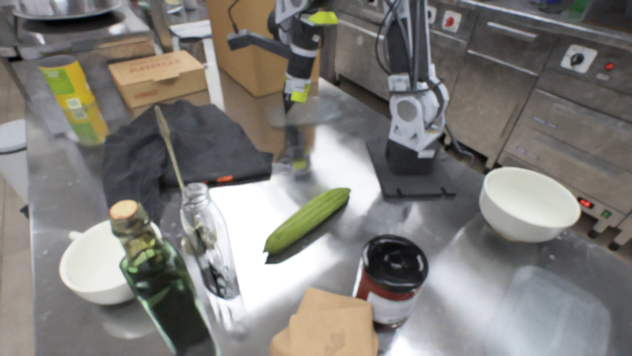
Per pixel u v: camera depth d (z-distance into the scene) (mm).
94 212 519
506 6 1569
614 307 414
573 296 424
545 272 451
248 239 484
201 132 686
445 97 528
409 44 482
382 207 541
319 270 446
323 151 659
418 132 530
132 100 765
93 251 425
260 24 728
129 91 751
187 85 824
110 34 804
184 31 1213
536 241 450
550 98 1516
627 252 1580
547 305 414
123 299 378
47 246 467
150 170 558
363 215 526
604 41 1270
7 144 1415
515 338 381
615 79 1302
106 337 372
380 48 2245
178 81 805
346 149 666
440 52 1903
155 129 699
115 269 430
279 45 648
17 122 1551
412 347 371
